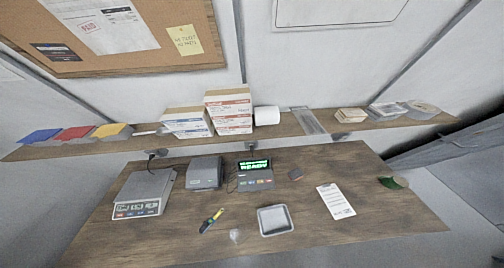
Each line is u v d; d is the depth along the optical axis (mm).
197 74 454
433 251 1155
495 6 365
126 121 624
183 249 617
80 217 1043
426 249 1165
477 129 796
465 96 710
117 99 511
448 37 427
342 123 547
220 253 602
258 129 539
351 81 546
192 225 685
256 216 705
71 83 439
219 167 812
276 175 873
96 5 279
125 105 541
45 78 409
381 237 623
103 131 491
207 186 725
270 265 1127
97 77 430
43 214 866
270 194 785
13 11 276
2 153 749
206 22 322
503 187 1522
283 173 882
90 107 516
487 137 924
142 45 350
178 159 997
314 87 554
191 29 330
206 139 507
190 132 479
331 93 594
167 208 749
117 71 398
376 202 733
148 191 746
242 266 1129
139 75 437
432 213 686
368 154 969
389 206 717
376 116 534
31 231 813
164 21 313
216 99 363
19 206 782
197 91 515
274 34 373
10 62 352
